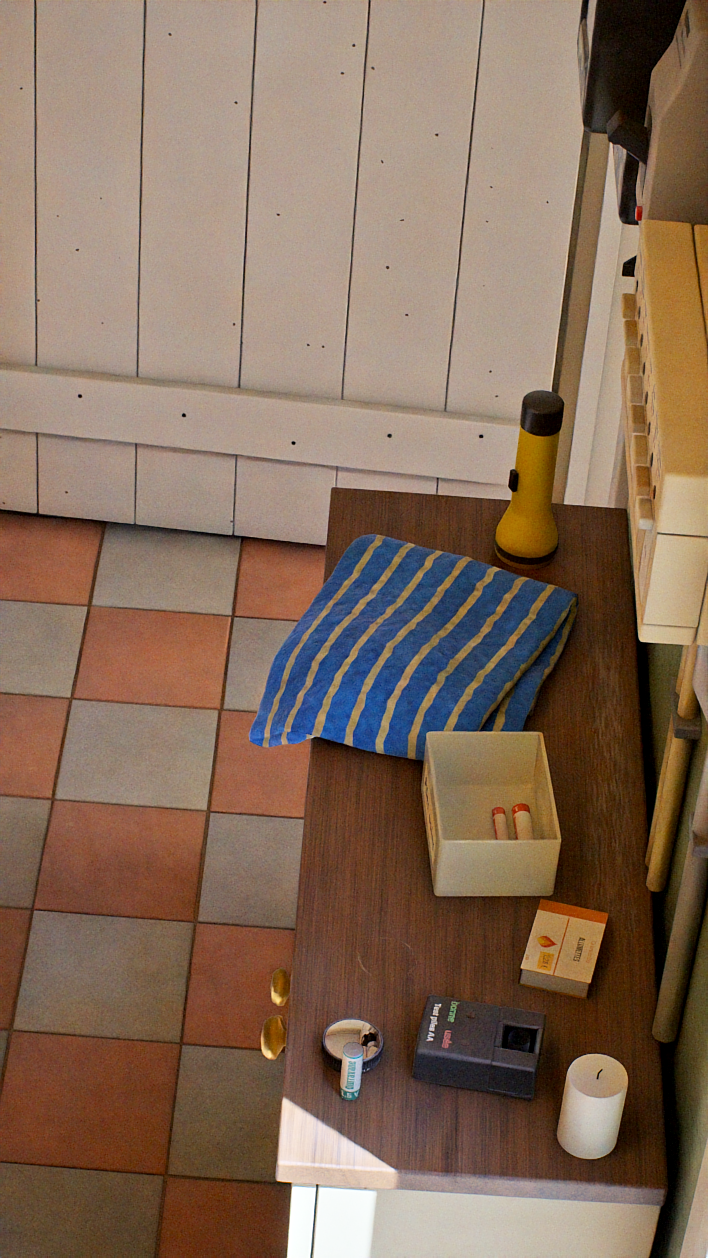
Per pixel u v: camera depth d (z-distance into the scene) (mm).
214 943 3251
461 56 3363
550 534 2442
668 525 1645
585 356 3642
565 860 2153
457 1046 1943
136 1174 2961
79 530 3880
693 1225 1752
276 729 2254
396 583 2363
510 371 3646
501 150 3440
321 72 3399
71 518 3905
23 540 3853
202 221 3553
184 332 3664
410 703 2226
